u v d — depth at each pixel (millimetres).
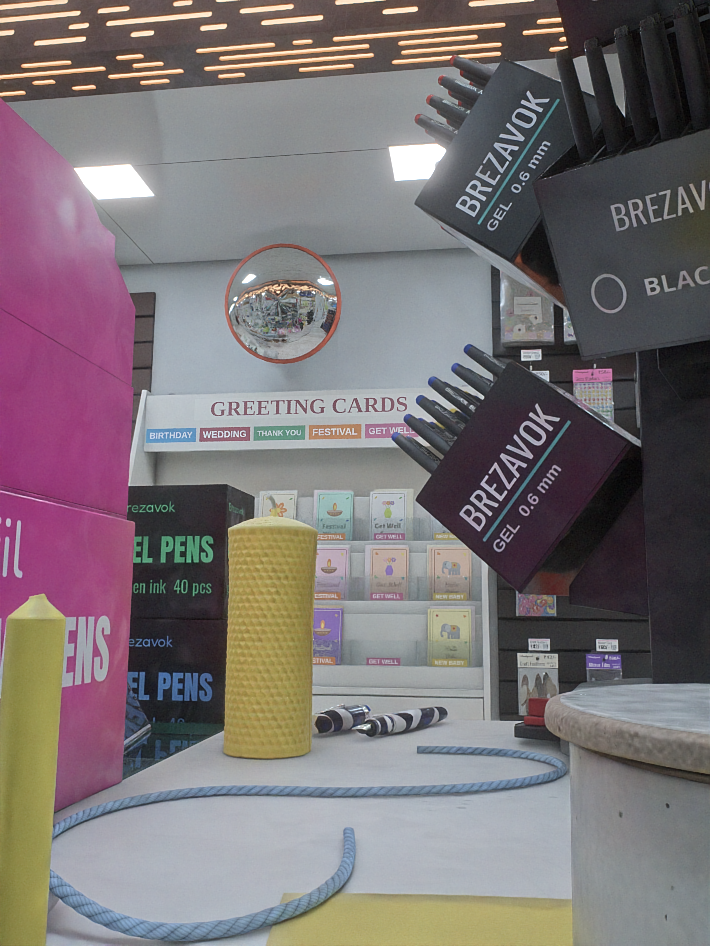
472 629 2437
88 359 410
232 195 2603
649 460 495
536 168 553
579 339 452
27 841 125
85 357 407
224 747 510
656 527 488
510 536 528
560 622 2699
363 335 2966
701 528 473
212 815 360
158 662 668
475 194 578
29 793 126
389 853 306
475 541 541
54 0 1969
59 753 366
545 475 520
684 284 412
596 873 140
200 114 2176
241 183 2529
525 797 398
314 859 298
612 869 135
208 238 2909
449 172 593
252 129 2242
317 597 2552
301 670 512
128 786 416
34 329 363
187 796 390
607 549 528
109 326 433
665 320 426
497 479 538
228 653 518
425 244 2945
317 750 524
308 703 518
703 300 412
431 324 2939
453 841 322
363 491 2863
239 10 1892
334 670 2426
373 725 572
